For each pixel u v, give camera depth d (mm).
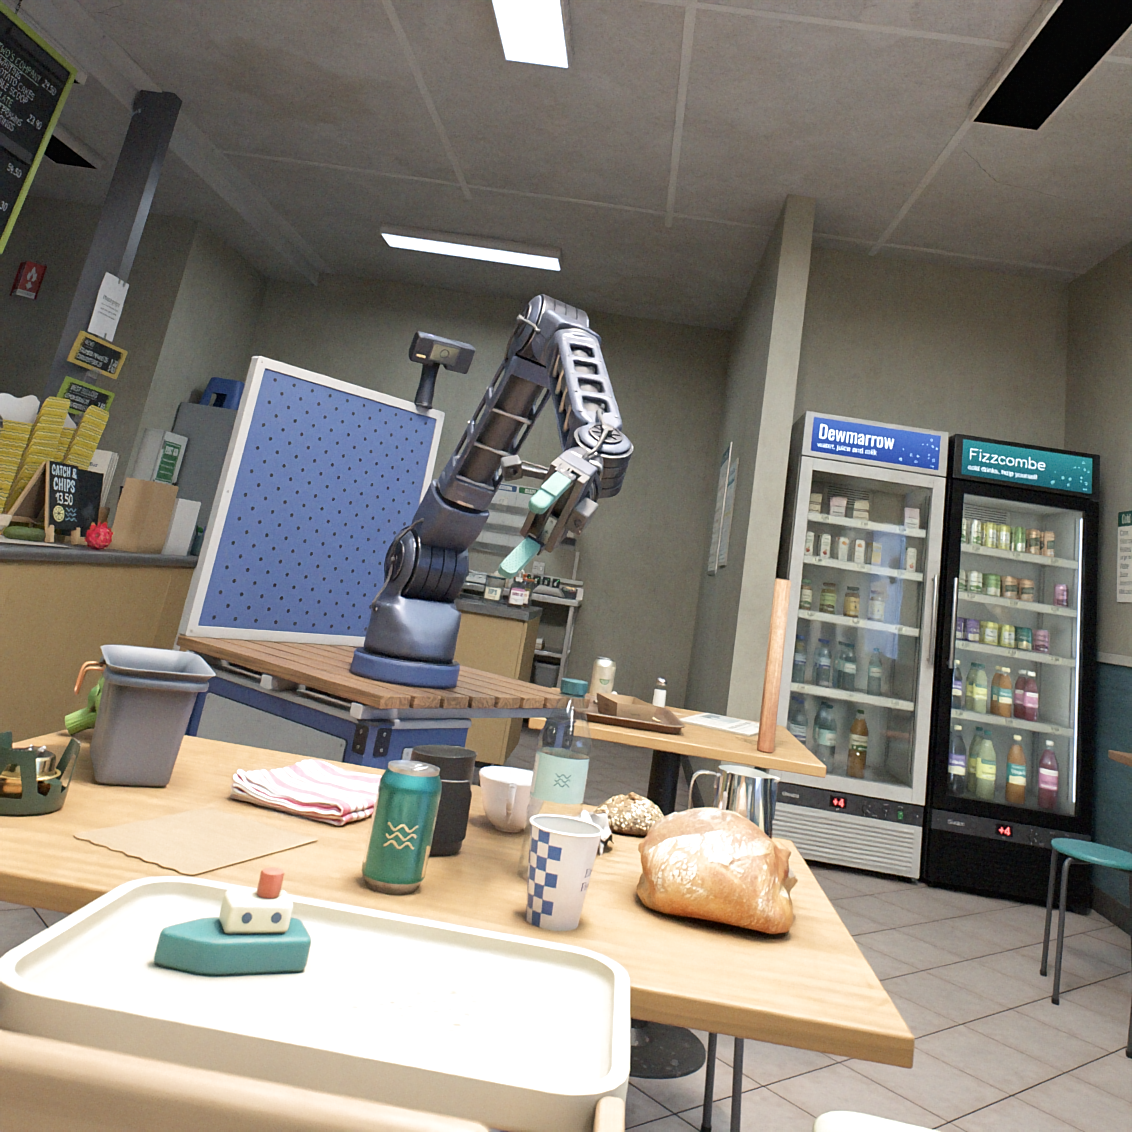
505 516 7740
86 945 759
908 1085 2501
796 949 1054
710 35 3898
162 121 5189
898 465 4923
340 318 8215
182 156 5791
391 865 1025
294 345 8155
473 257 7000
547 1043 721
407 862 1029
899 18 3594
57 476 4006
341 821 1232
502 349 8127
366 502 2386
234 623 2103
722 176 5186
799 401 5717
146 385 6649
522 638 4664
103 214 5046
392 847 1029
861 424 4981
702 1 3683
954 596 4692
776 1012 885
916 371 5758
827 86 4136
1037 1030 2997
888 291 5895
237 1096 368
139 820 1131
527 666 4994
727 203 5530
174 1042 635
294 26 4348
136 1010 642
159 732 1278
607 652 7464
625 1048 698
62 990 652
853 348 5800
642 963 946
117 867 975
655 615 7535
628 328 8165
